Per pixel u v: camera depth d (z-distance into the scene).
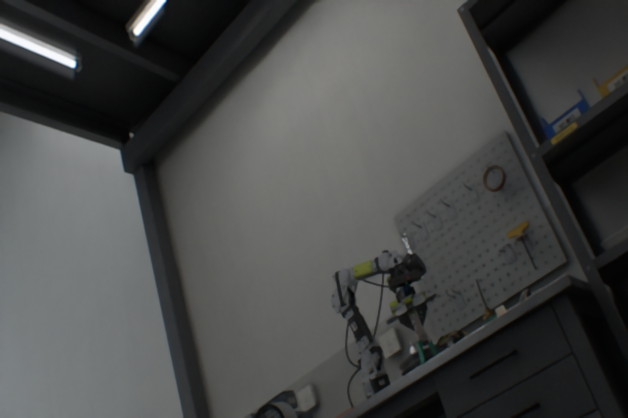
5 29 2.846
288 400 2.602
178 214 3.730
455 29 2.749
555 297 1.785
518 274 2.417
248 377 3.221
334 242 2.999
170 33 3.521
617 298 2.198
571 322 1.749
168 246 3.672
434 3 2.832
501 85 2.128
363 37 3.055
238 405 3.238
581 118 1.955
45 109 3.526
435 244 2.650
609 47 2.340
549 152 2.094
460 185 2.636
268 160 3.336
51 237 4.568
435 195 2.702
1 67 3.261
